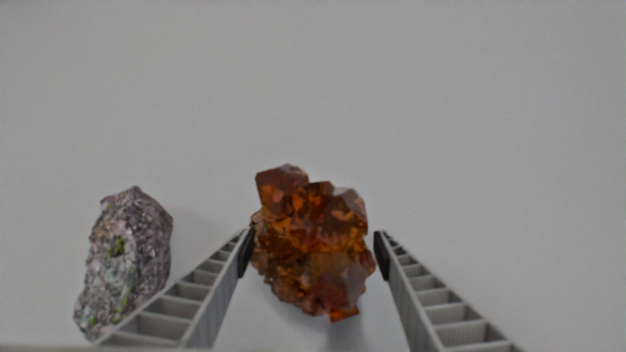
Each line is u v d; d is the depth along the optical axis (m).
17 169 0.222
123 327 0.104
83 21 0.265
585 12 0.299
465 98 0.261
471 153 0.245
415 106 0.256
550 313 0.210
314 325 0.200
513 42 0.282
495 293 0.212
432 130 0.250
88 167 0.226
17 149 0.227
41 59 0.252
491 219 0.229
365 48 0.272
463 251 0.220
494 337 0.106
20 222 0.211
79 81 0.247
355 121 0.249
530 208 0.233
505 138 0.251
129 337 0.099
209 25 0.271
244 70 0.258
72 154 0.228
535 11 0.296
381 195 0.230
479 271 0.217
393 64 0.268
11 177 0.220
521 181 0.240
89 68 0.251
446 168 0.240
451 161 0.242
